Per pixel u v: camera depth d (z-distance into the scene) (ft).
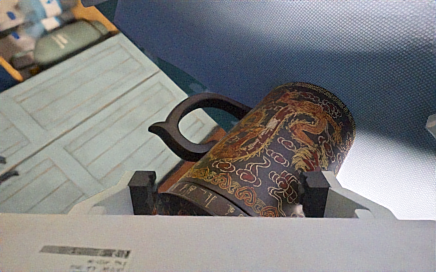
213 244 0.271
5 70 4.715
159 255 0.260
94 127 4.488
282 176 0.475
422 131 0.562
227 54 0.746
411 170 0.630
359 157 0.694
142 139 4.700
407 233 0.278
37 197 3.813
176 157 4.770
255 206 0.434
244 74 0.753
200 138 5.091
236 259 0.254
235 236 0.280
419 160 0.604
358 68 0.561
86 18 6.299
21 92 4.280
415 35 0.470
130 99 4.900
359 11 0.498
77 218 0.313
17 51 6.274
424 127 0.554
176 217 0.312
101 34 5.949
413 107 0.544
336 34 0.546
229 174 0.467
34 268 0.249
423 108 0.534
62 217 0.316
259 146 0.508
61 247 0.271
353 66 0.564
